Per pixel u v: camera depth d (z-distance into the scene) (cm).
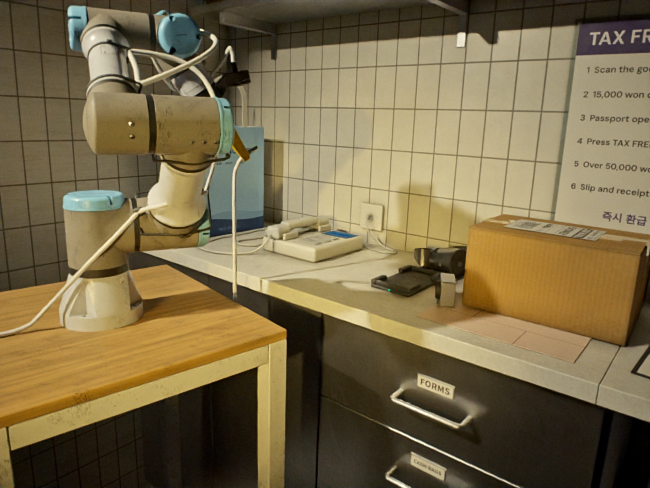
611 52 95.0
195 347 73.1
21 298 89.5
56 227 129.4
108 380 63.1
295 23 143.2
